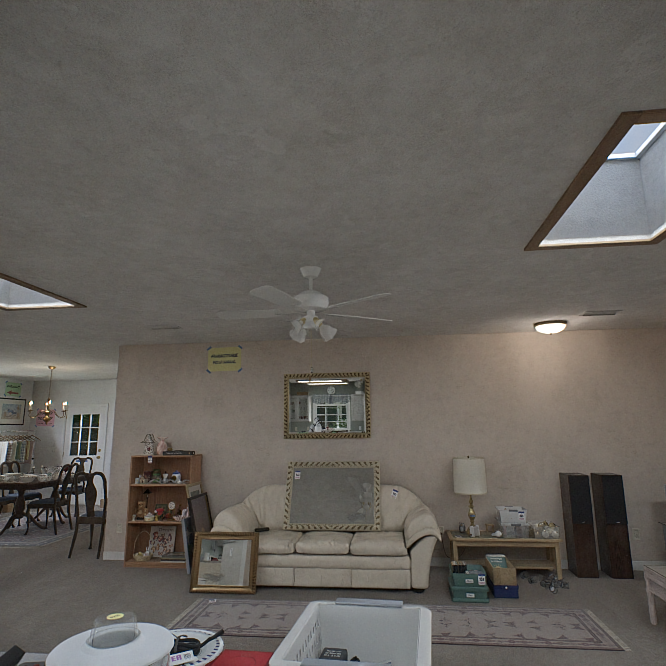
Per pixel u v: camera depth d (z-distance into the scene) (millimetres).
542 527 5006
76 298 4103
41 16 1307
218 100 1650
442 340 5922
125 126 1785
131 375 6312
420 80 1566
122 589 4778
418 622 916
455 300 4318
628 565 4933
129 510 5681
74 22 1328
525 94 1639
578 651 3357
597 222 2990
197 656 856
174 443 6071
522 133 1858
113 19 1320
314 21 1334
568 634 3612
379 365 5955
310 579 4678
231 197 2344
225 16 1314
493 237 2882
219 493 5886
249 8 1290
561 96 1651
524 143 1924
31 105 1664
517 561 5177
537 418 5620
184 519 5360
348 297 4175
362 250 3068
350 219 2608
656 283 3869
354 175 2153
